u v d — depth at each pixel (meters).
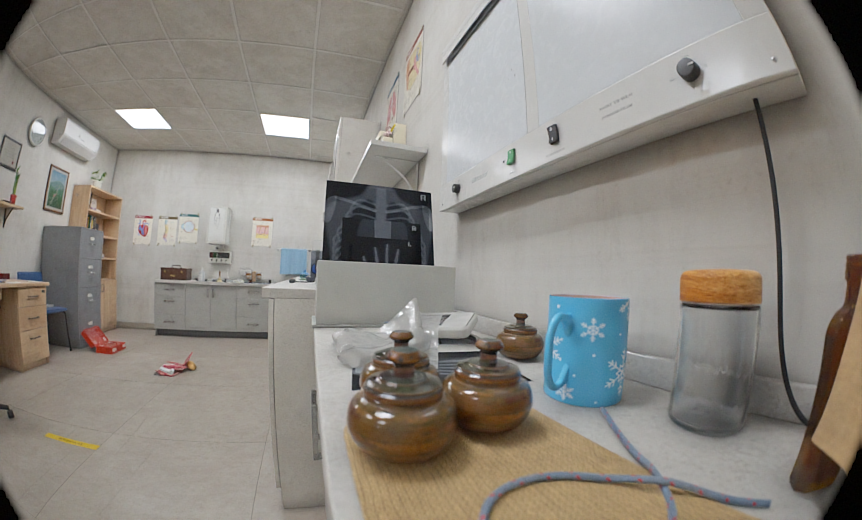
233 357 2.946
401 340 0.306
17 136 1.348
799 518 0.058
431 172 1.198
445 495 0.166
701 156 0.304
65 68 1.449
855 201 0.117
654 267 0.374
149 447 1.157
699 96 0.247
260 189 4.271
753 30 0.161
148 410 1.520
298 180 4.467
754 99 0.204
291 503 0.999
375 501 0.158
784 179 0.205
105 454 0.963
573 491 0.162
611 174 0.443
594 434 0.240
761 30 0.152
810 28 0.099
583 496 0.156
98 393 1.519
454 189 0.800
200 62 2.040
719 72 0.217
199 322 3.601
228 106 2.826
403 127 1.328
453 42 0.843
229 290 3.752
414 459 0.186
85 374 1.734
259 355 3.127
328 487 0.173
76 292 2.261
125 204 3.540
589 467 0.187
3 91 0.848
